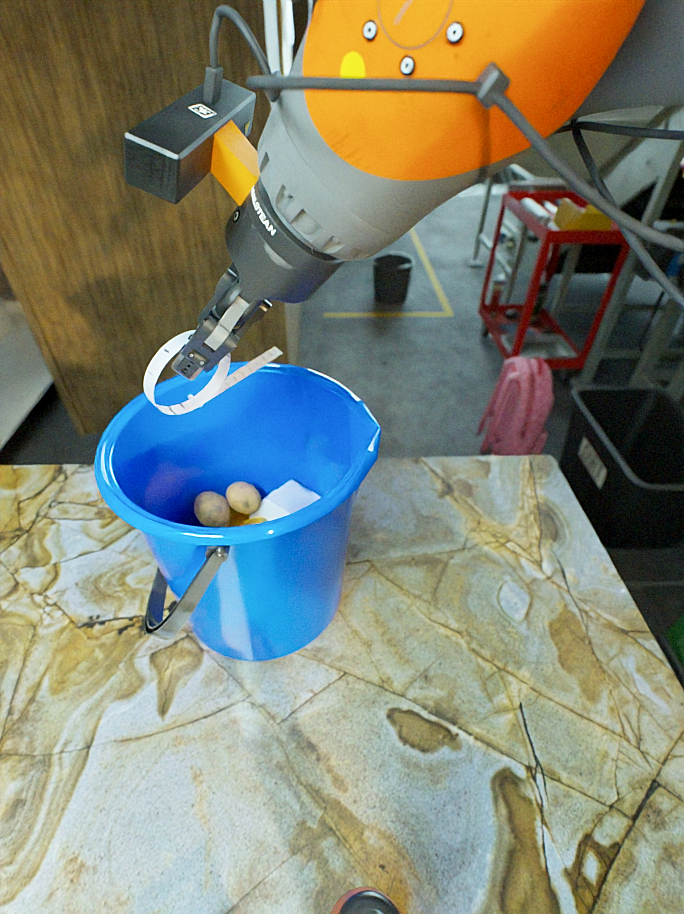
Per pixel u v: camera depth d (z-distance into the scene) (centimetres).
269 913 41.3
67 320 196.2
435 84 18.3
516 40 18.0
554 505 77.3
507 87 18.6
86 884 42.6
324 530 45.7
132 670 56.8
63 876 43.0
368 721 52.9
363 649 59.0
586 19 17.7
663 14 23.4
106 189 165.4
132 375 213.9
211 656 58.2
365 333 314.5
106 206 168.9
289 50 217.8
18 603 63.3
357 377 274.5
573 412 200.3
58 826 45.7
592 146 359.1
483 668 57.4
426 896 42.2
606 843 45.1
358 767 49.6
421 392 263.6
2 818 46.1
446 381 272.1
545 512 76.1
